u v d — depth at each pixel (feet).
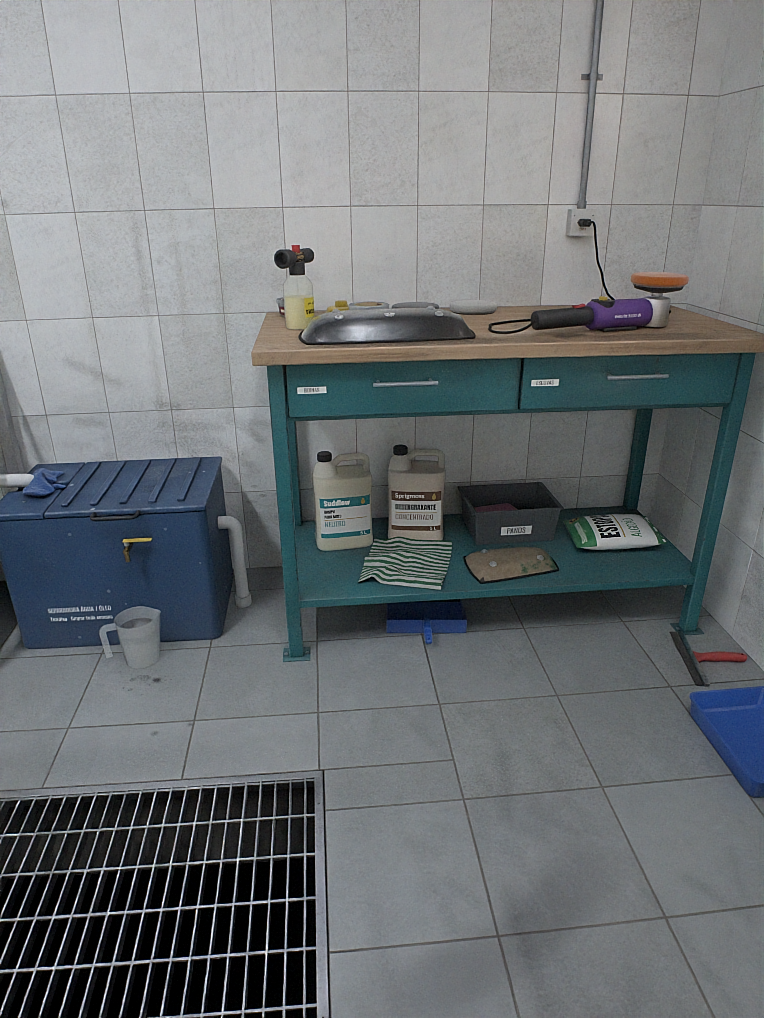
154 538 6.305
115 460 7.444
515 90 6.295
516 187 6.652
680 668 6.325
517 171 6.591
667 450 7.870
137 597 6.547
